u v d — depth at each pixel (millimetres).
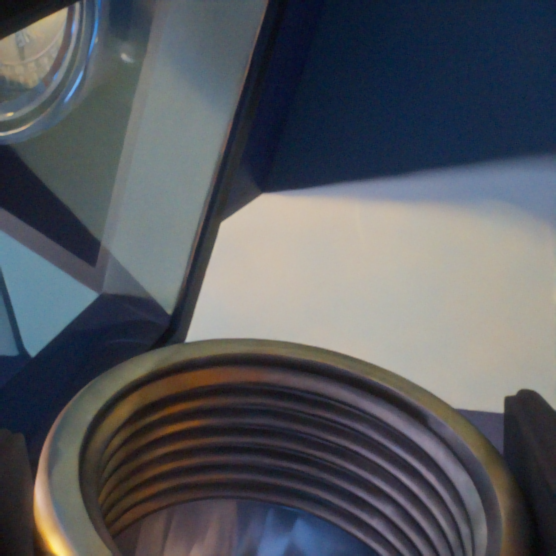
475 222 238
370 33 232
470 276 244
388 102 237
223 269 281
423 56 228
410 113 235
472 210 237
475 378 255
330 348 274
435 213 242
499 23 216
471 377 255
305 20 229
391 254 253
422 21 225
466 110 228
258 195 262
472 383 256
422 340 258
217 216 192
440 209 241
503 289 241
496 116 225
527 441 85
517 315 242
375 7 229
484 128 228
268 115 240
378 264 256
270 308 278
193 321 294
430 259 248
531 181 227
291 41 229
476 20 218
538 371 245
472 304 247
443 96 229
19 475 92
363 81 238
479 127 228
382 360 267
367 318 264
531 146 224
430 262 248
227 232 275
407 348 262
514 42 216
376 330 264
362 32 233
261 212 267
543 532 81
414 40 227
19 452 93
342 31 235
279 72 232
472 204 237
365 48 234
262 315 281
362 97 240
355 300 264
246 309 283
